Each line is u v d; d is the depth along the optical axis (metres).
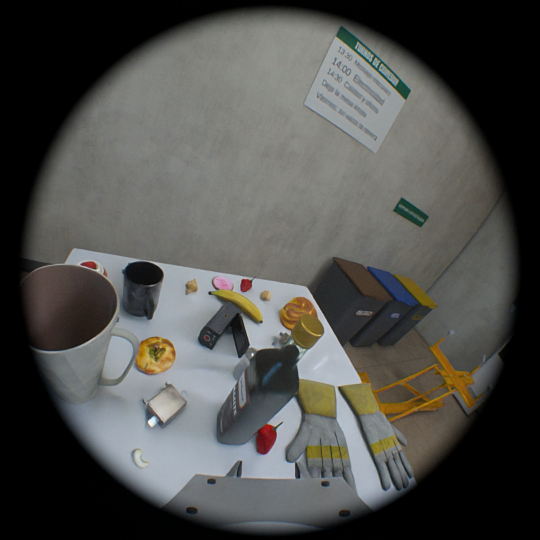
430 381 2.067
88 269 0.280
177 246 1.339
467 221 2.147
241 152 1.125
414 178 1.572
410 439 1.401
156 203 1.146
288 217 1.456
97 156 0.919
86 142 0.866
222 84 0.913
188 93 0.895
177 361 0.441
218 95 0.936
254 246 1.515
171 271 0.635
